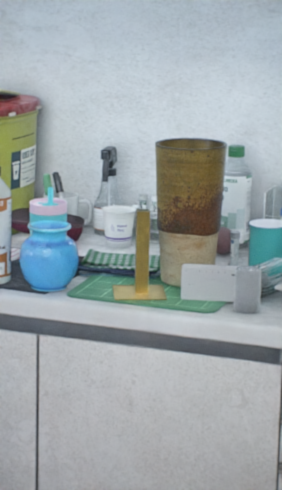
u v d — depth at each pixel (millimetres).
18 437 2819
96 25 3199
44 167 3316
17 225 3075
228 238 3038
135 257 2729
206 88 3147
